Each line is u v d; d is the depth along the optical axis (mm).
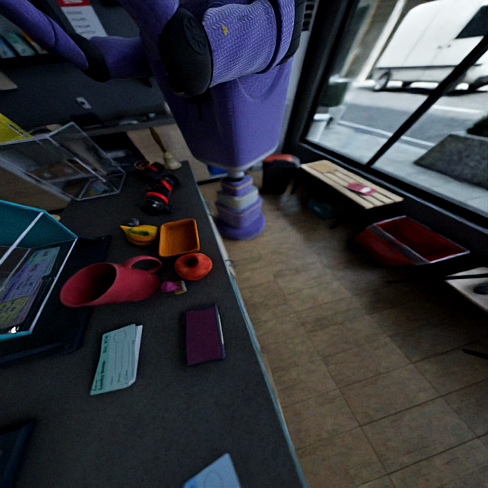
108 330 220
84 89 1181
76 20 912
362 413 649
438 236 850
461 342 772
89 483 137
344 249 1194
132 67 421
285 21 249
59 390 181
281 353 805
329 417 650
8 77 1043
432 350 762
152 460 142
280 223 1444
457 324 822
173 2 172
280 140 1813
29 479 141
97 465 143
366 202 971
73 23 919
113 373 179
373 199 984
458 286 691
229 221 1193
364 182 1118
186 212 388
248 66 270
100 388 171
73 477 140
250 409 158
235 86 347
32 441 156
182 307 232
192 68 214
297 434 628
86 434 156
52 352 200
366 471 559
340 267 1097
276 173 1485
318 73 1187
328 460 581
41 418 167
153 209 309
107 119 1374
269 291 1027
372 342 803
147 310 234
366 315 887
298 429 636
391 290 965
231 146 494
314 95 1327
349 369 742
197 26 190
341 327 858
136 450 147
